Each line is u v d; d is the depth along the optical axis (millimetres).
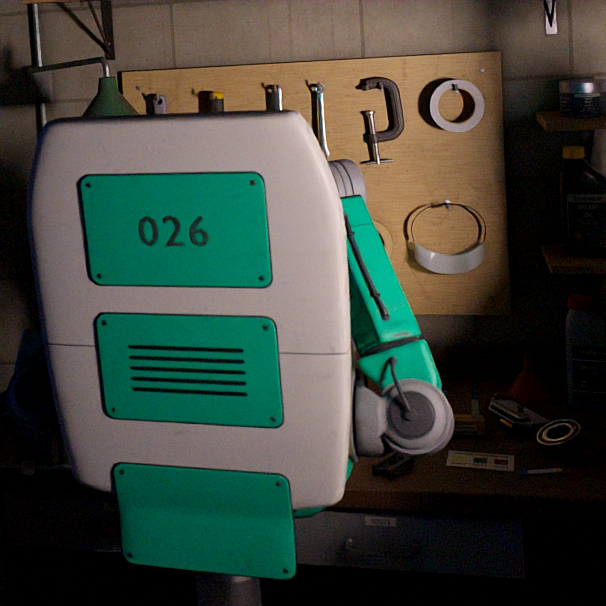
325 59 2592
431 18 2519
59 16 2753
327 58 2590
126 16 2708
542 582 2580
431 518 2016
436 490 1988
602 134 2448
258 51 2631
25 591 2939
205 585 1657
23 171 2820
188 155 1460
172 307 1516
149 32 2697
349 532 2059
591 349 2279
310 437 1490
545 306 2517
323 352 1461
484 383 2495
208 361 1511
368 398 1568
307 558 2086
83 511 2198
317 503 1512
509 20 2476
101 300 1549
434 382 1560
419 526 2023
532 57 2471
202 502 1565
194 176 1461
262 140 1423
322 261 1437
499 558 1991
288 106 2605
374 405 1561
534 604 2590
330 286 1441
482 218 2466
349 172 1737
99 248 1530
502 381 2500
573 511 1924
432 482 2021
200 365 1517
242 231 1458
